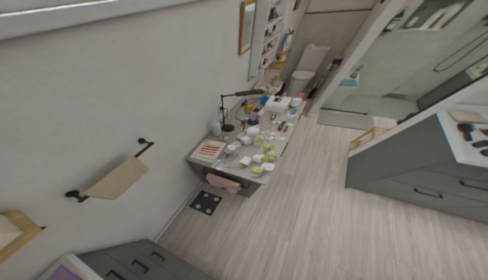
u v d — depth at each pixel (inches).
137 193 29.90
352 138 74.72
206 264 46.28
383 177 43.40
